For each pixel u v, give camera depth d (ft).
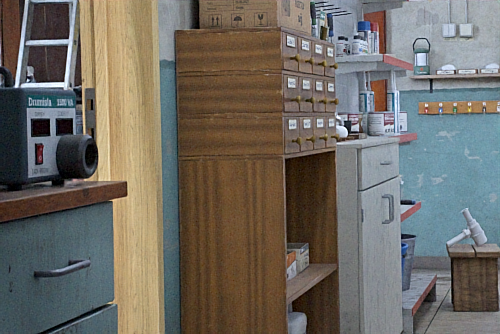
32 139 4.912
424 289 16.693
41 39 23.554
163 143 9.392
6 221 4.460
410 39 22.038
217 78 9.629
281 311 9.565
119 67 9.247
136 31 9.210
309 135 10.543
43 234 4.727
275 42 9.518
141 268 9.252
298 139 9.791
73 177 5.187
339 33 16.770
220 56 9.618
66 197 4.838
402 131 17.688
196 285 9.712
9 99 4.844
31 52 23.605
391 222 14.134
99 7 9.223
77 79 23.418
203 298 9.702
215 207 9.661
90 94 9.302
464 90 21.850
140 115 9.221
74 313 5.022
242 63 9.581
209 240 9.679
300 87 10.193
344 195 11.990
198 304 9.712
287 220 11.978
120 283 9.291
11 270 4.454
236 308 9.644
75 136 5.183
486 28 21.736
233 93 9.603
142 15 9.196
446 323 16.323
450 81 21.900
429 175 22.029
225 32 9.606
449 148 21.936
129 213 9.261
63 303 4.912
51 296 4.798
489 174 21.793
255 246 9.597
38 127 4.959
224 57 9.611
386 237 13.686
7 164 4.853
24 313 4.560
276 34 9.514
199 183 9.684
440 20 21.911
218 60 9.623
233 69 9.598
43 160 5.013
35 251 4.655
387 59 15.406
